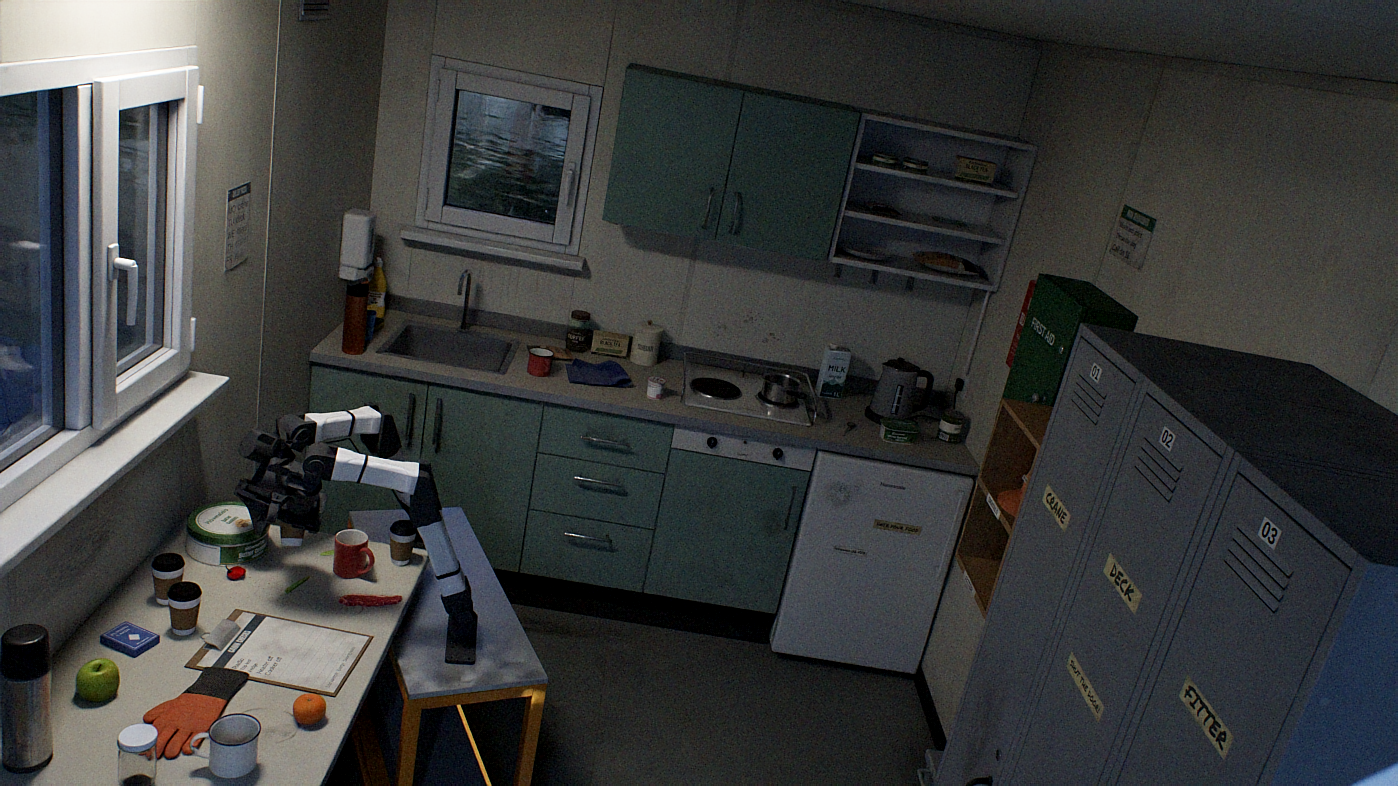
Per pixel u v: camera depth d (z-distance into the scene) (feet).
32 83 5.799
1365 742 3.991
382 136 12.908
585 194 13.120
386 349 12.227
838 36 12.533
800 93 12.747
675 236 13.318
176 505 8.827
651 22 12.479
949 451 12.516
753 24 12.487
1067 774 5.673
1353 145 6.587
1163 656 4.945
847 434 12.419
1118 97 10.193
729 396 12.668
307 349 11.666
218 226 8.686
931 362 13.871
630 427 12.121
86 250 6.661
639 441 12.178
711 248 13.369
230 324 9.314
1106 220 9.979
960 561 9.276
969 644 11.576
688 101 11.849
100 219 6.645
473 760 9.260
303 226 10.808
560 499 12.419
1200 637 4.677
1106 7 4.681
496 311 13.636
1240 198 7.756
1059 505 6.344
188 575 8.284
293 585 8.391
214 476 9.566
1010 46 12.573
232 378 9.586
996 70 12.662
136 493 8.033
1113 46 9.583
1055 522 6.371
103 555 7.670
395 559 8.924
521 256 13.076
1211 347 6.531
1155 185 9.118
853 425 12.674
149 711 6.785
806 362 13.869
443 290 13.544
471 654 8.348
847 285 13.529
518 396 11.908
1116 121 10.143
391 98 12.761
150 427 7.567
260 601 8.142
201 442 9.126
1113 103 10.285
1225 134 8.120
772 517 12.499
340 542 8.537
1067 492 6.279
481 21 12.473
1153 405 5.446
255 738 6.449
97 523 7.492
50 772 6.220
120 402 7.310
